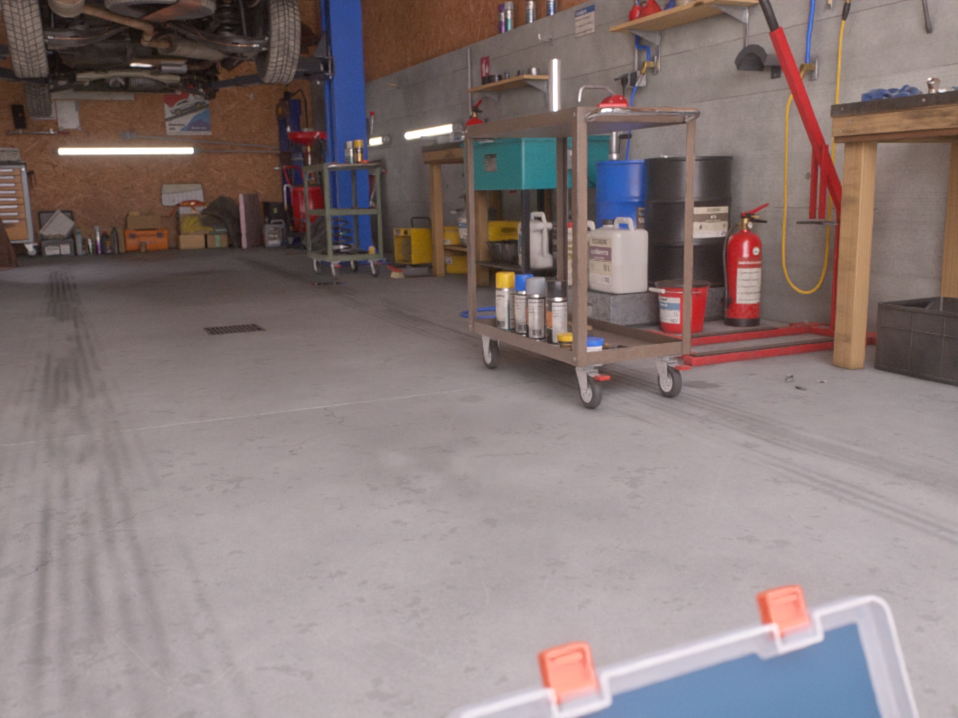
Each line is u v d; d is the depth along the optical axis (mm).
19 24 5281
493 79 6103
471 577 1470
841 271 2981
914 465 1986
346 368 3210
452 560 1539
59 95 9818
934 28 3203
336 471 2039
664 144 4687
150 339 3952
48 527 1736
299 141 9732
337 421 2479
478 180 5276
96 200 10140
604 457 2097
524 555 1552
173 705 1123
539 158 4795
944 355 2742
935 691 1114
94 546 1637
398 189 8437
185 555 1587
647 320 3953
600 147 4934
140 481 2001
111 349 3719
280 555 1577
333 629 1307
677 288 3718
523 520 1715
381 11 8676
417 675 1178
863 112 2781
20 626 1339
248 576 1494
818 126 3369
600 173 4516
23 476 2057
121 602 1409
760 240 3880
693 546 1574
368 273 6797
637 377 2949
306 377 3072
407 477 1985
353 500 1847
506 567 1505
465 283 5935
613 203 4462
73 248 9600
